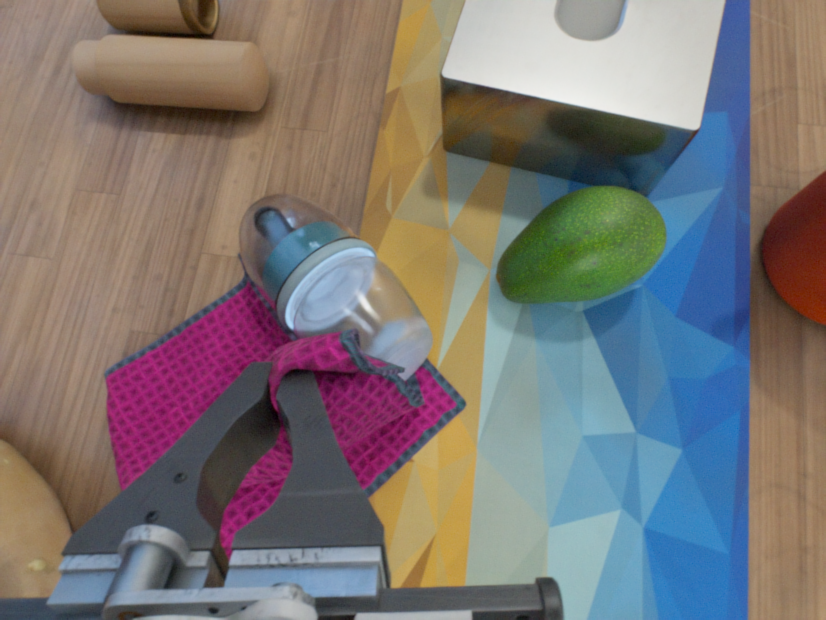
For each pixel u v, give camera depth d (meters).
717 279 0.295
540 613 0.134
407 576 0.270
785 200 0.305
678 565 0.262
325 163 0.333
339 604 0.134
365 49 0.352
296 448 0.168
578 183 0.315
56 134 0.354
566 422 0.283
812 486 0.268
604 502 0.272
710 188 0.308
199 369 0.304
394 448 0.284
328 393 0.219
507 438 0.283
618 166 0.287
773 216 0.292
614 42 0.258
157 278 0.323
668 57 0.254
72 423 0.305
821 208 0.240
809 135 0.314
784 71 0.325
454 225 0.314
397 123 0.334
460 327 0.299
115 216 0.335
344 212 0.324
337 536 0.142
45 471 0.299
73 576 0.140
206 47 0.313
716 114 0.319
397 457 0.282
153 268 0.325
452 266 0.308
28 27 0.378
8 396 0.312
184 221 0.331
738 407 0.278
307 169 0.333
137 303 0.320
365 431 0.249
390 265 0.311
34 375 0.314
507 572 0.267
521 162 0.312
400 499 0.279
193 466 0.164
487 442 0.283
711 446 0.274
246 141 0.341
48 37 0.374
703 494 0.269
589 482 0.274
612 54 0.257
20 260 0.333
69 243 0.333
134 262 0.326
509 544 0.270
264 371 0.200
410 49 0.346
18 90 0.365
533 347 0.293
